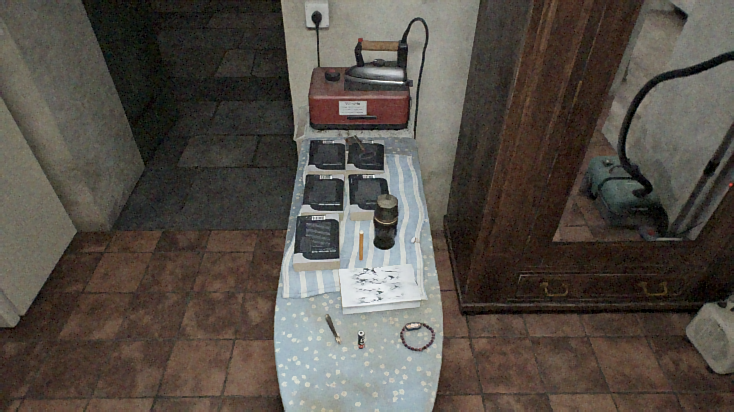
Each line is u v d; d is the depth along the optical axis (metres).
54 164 2.174
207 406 1.776
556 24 1.202
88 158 2.274
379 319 1.037
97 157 2.353
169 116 3.151
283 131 3.185
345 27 1.772
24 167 2.035
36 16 1.914
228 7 4.952
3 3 1.739
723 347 1.815
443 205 2.377
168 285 2.204
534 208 1.629
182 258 2.330
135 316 2.074
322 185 1.334
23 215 2.028
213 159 2.942
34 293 2.094
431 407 0.892
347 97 1.542
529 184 1.552
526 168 1.507
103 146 2.411
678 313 2.104
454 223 2.171
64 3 2.097
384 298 1.042
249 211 2.586
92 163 2.307
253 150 3.017
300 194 1.352
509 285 1.907
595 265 1.836
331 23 1.762
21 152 2.017
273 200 2.656
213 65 3.928
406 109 1.577
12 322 1.964
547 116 1.381
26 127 2.043
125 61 2.620
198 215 2.559
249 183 2.768
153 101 2.931
